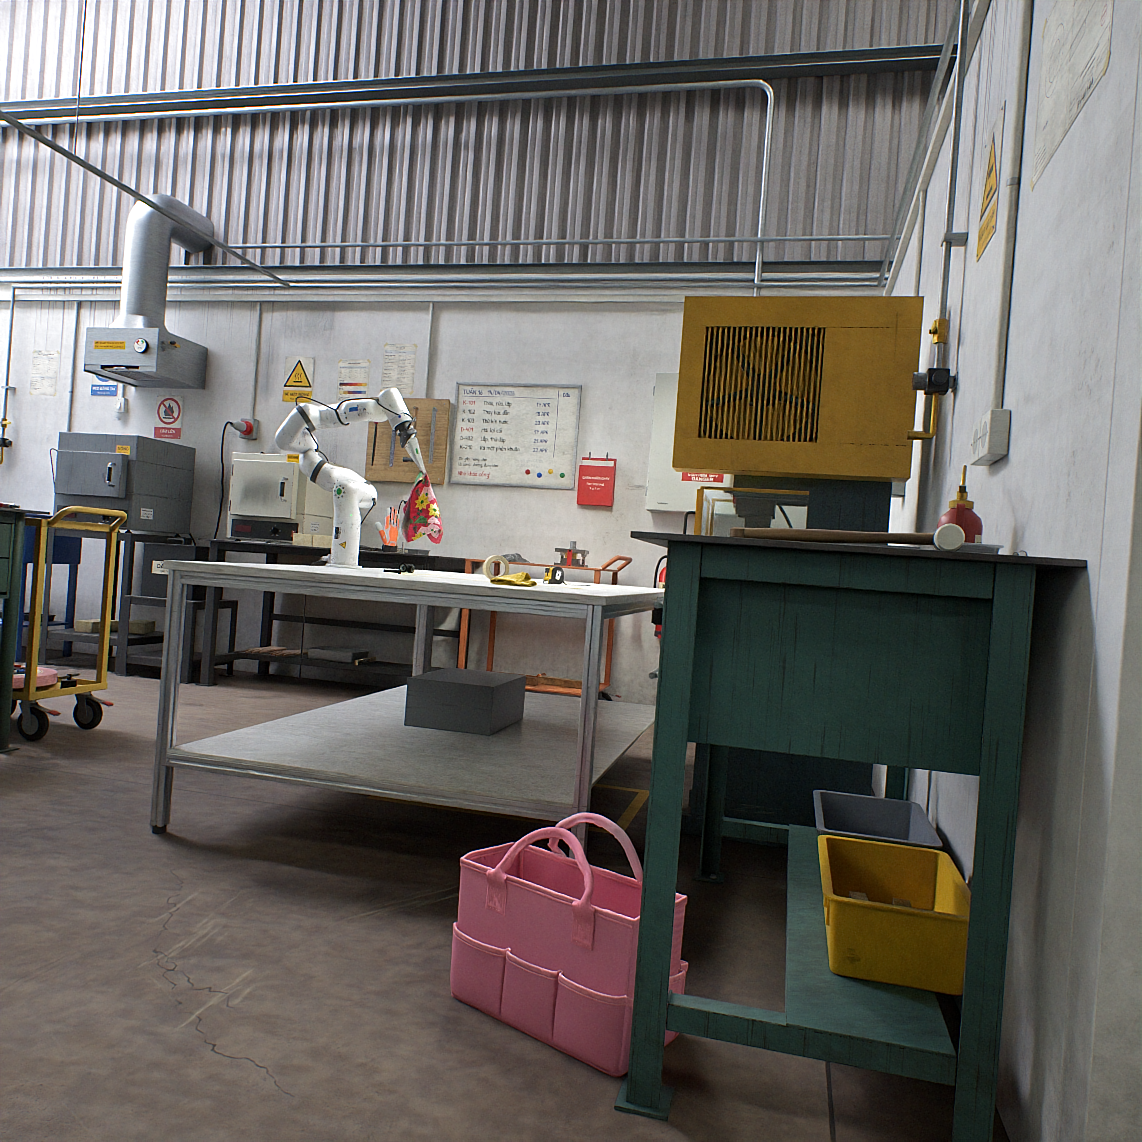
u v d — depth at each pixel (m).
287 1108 1.280
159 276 5.443
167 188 5.983
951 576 1.254
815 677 1.342
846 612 1.333
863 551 1.239
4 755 3.127
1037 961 1.257
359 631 5.453
